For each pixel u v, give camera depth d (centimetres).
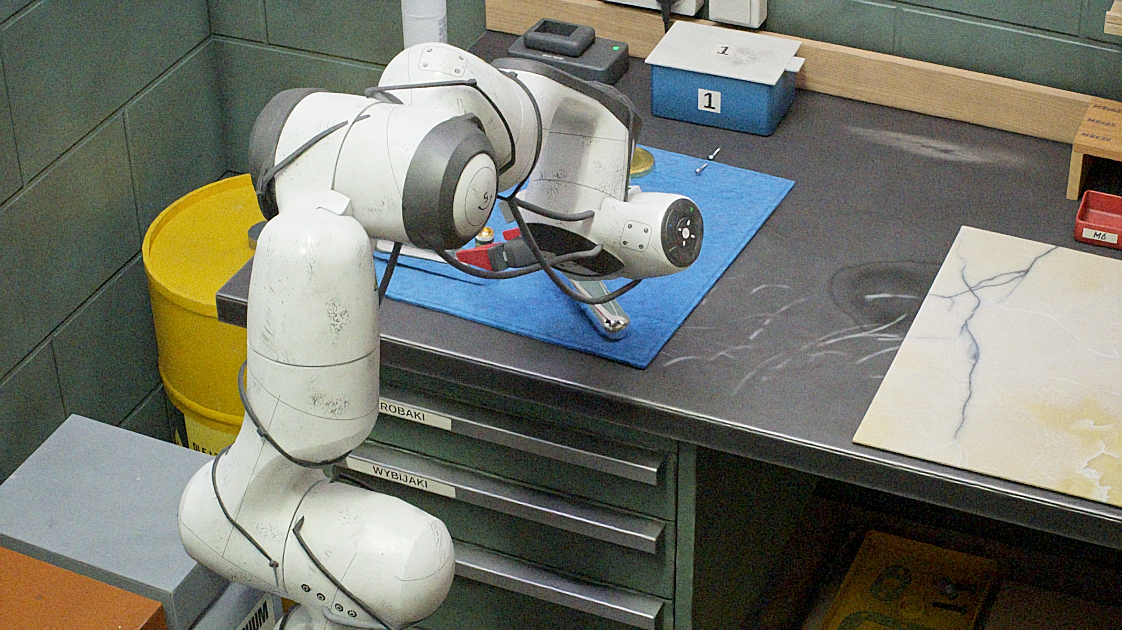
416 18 256.7
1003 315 229.5
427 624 259.8
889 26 268.2
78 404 305.3
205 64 318.3
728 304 233.5
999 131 265.9
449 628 258.4
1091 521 201.9
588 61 275.4
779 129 267.0
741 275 238.4
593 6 282.9
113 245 305.2
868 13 268.5
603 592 241.6
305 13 308.3
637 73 280.6
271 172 166.2
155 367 324.1
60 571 263.4
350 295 162.0
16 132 275.9
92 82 290.5
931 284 236.0
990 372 220.5
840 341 227.0
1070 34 257.3
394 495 249.7
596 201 200.7
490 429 232.7
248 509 170.5
